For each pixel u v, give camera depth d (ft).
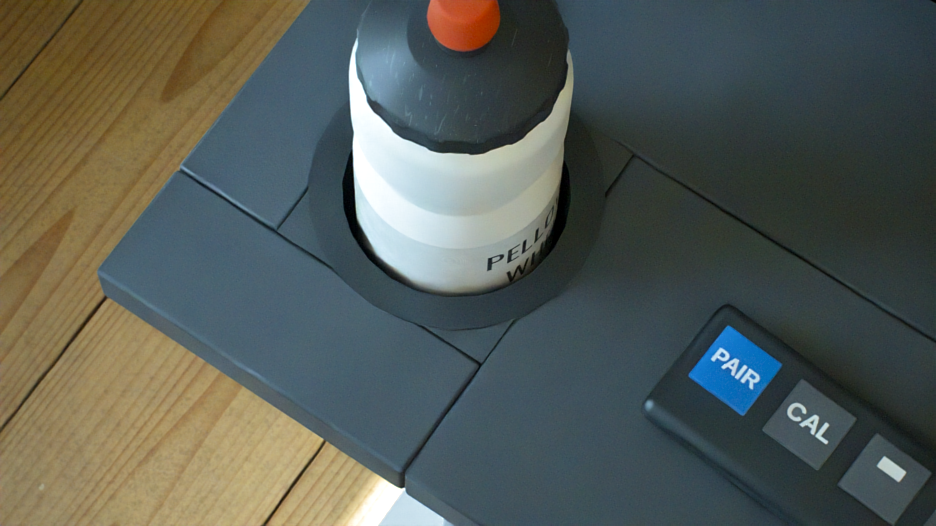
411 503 6.336
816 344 3.021
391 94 2.674
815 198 3.088
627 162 3.100
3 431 6.397
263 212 3.063
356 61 2.698
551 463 2.961
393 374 2.995
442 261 2.964
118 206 6.620
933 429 2.987
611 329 3.021
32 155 6.665
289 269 3.038
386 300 3.023
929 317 3.037
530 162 2.757
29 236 6.584
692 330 3.023
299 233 3.056
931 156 3.111
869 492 2.898
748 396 2.935
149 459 6.381
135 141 6.686
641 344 3.016
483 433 2.972
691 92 3.134
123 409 6.425
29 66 6.758
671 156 3.103
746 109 3.127
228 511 6.338
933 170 3.105
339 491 6.364
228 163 3.085
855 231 3.074
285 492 6.362
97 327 6.501
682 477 2.959
